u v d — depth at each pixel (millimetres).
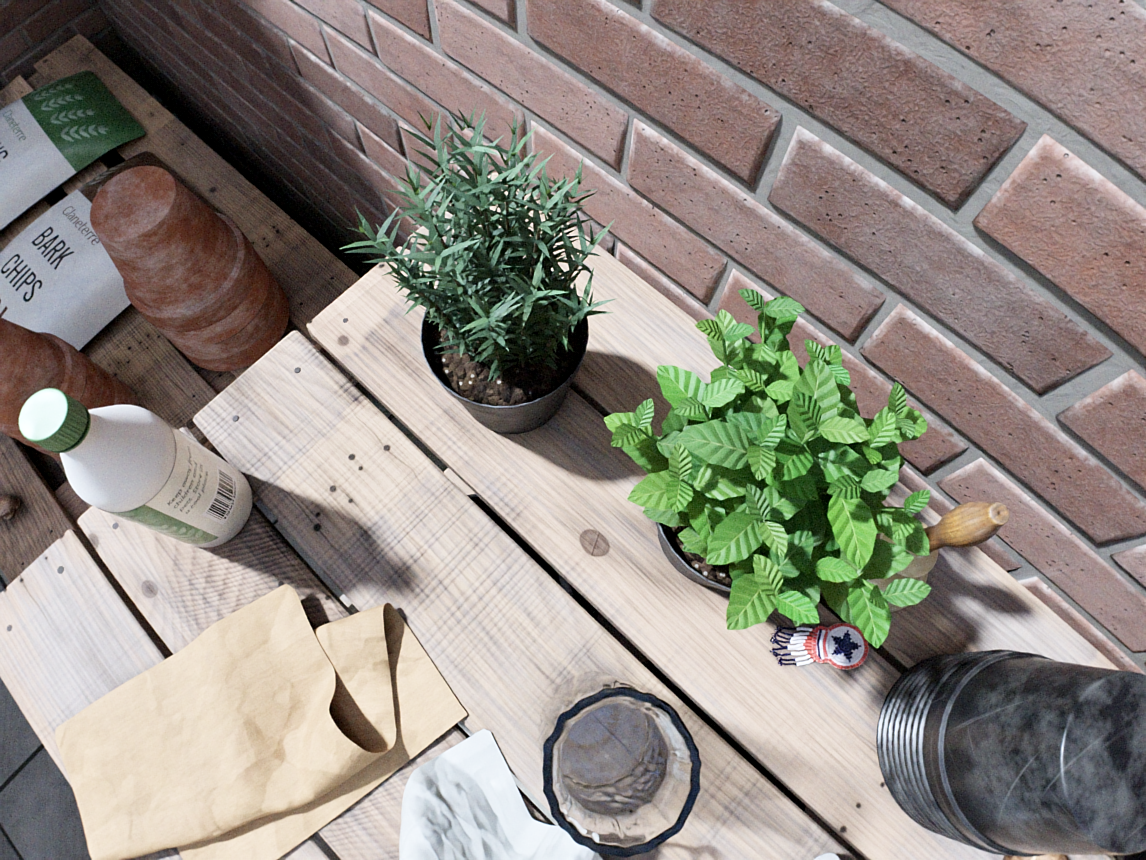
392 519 512
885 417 344
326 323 573
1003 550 509
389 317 576
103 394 1002
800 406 293
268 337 1127
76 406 336
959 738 367
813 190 395
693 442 319
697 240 518
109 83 1408
